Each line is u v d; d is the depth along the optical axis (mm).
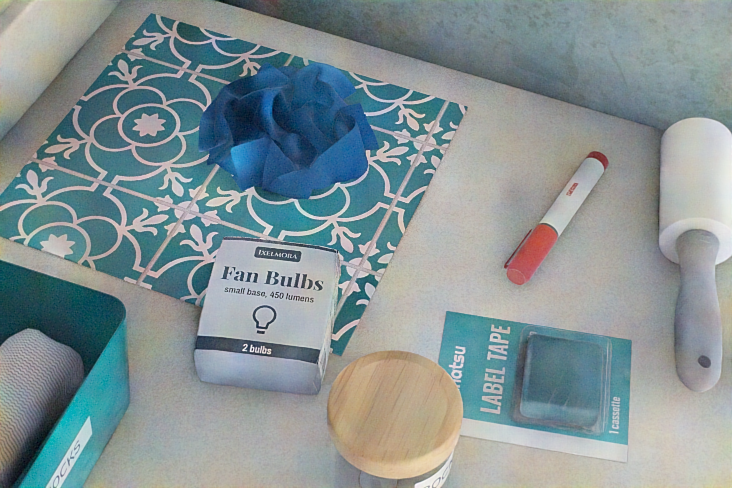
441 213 873
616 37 908
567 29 920
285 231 854
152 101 935
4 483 688
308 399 766
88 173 883
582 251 854
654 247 859
